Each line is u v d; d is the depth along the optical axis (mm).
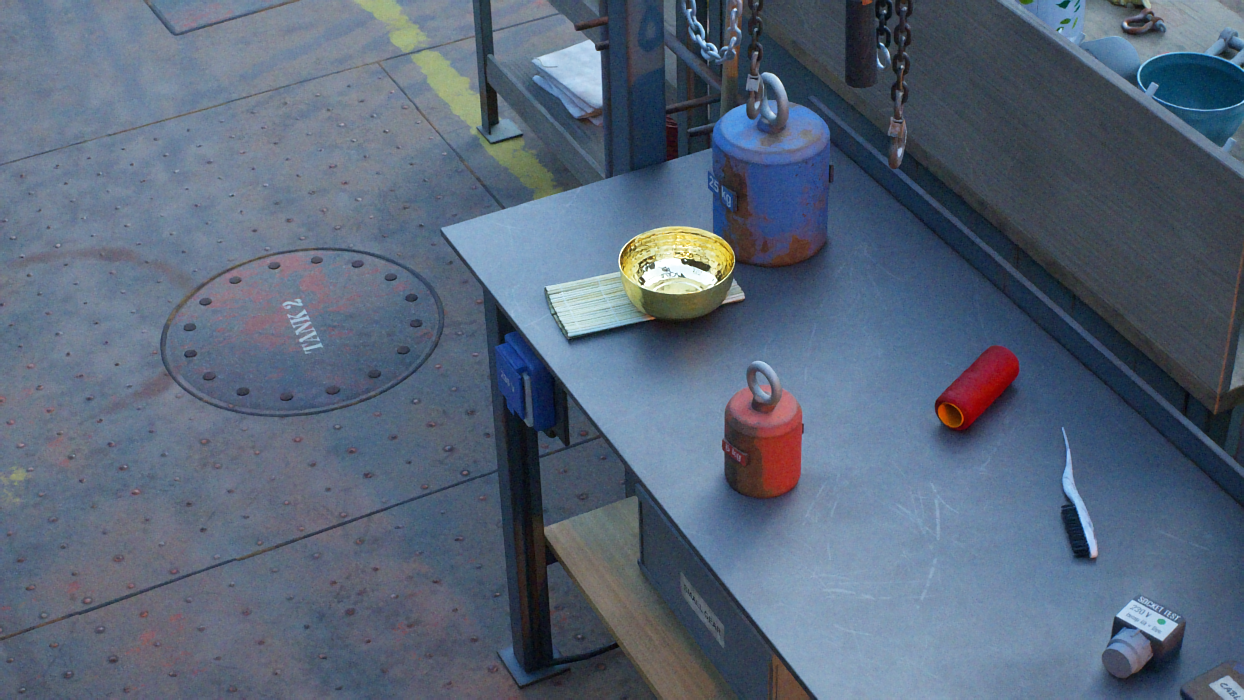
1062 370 2651
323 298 4238
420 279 4286
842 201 2973
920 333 2722
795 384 2646
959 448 2537
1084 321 2780
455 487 3771
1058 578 2351
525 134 4725
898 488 2483
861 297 2789
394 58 5023
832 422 2584
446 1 5246
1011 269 2760
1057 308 2689
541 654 3353
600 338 2735
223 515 3728
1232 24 3274
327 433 3903
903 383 2641
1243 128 3025
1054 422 2570
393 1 5256
